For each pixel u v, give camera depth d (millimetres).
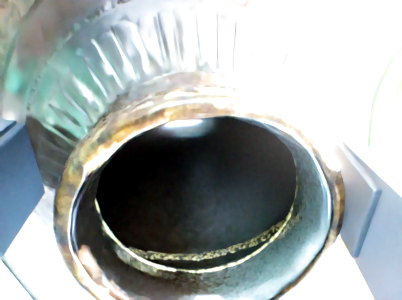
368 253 92
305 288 244
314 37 99
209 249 188
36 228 1082
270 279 121
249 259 130
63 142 96
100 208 175
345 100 114
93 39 86
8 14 88
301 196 110
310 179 97
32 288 1244
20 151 94
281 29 94
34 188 102
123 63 87
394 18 186
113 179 186
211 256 184
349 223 98
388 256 83
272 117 75
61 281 1246
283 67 96
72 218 84
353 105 120
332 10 103
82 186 79
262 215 190
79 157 73
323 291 336
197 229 195
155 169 200
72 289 1282
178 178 204
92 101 90
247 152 200
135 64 87
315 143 81
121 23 85
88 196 86
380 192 85
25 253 1138
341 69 109
